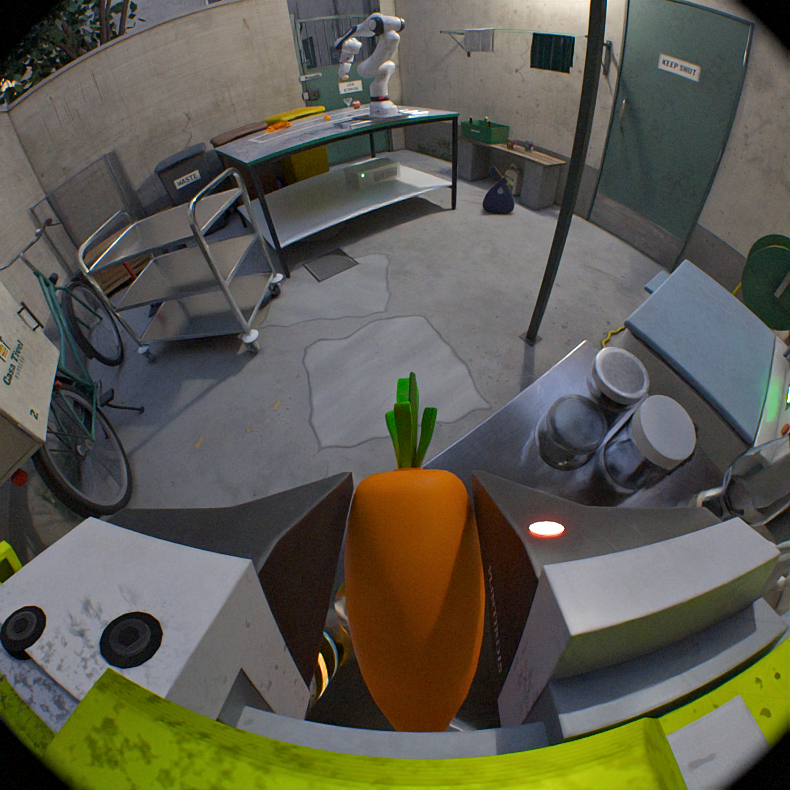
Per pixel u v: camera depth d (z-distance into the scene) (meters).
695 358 0.458
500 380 1.451
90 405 1.160
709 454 0.445
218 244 1.542
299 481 1.242
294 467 1.277
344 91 2.721
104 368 1.742
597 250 2.067
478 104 2.415
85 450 0.993
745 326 0.501
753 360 0.443
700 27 0.519
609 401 0.318
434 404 1.404
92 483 1.243
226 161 2.186
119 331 1.963
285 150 1.408
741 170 0.984
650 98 1.201
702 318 0.517
